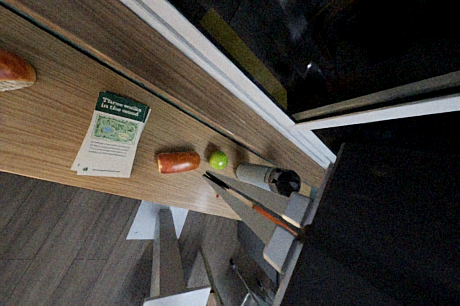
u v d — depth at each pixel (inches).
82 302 33.59
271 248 2.43
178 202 16.77
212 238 52.86
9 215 27.77
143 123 14.01
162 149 15.75
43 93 10.99
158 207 42.15
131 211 38.82
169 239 28.91
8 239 27.73
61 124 11.52
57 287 31.36
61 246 31.64
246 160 22.65
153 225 41.44
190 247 48.18
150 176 15.11
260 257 45.44
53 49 11.26
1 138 9.95
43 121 11.00
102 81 12.91
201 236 50.39
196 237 49.35
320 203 2.00
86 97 12.33
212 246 52.88
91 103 12.51
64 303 31.97
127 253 38.39
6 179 27.55
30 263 29.25
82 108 12.19
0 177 27.17
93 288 34.65
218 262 54.39
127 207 38.32
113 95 12.65
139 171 14.55
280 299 1.97
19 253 28.47
